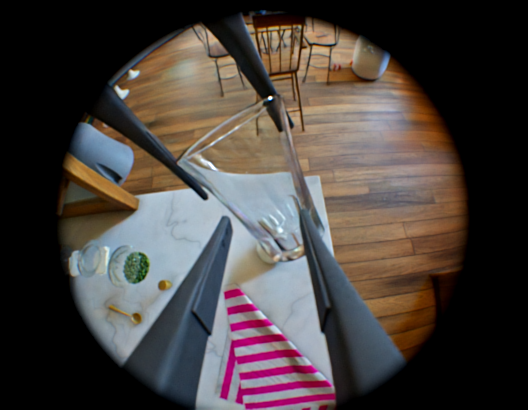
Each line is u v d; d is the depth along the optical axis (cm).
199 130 186.2
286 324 41.6
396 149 156.9
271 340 40.3
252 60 10.9
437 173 145.3
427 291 116.9
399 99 177.4
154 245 51.2
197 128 187.5
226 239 9.2
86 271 50.6
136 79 242.5
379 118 170.2
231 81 208.9
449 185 140.5
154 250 50.7
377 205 141.9
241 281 45.7
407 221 135.1
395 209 139.3
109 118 9.5
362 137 164.2
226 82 209.2
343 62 205.1
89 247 53.3
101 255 45.7
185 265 48.4
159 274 48.3
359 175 151.8
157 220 53.7
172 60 246.7
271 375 37.9
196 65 231.3
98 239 53.8
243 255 47.8
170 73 232.7
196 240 50.4
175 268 48.4
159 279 47.8
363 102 178.9
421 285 118.9
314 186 52.2
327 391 34.8
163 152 11.2
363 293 122.5
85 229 55.7
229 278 46.3
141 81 237.2
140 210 55.5
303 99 186.8
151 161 179.8
